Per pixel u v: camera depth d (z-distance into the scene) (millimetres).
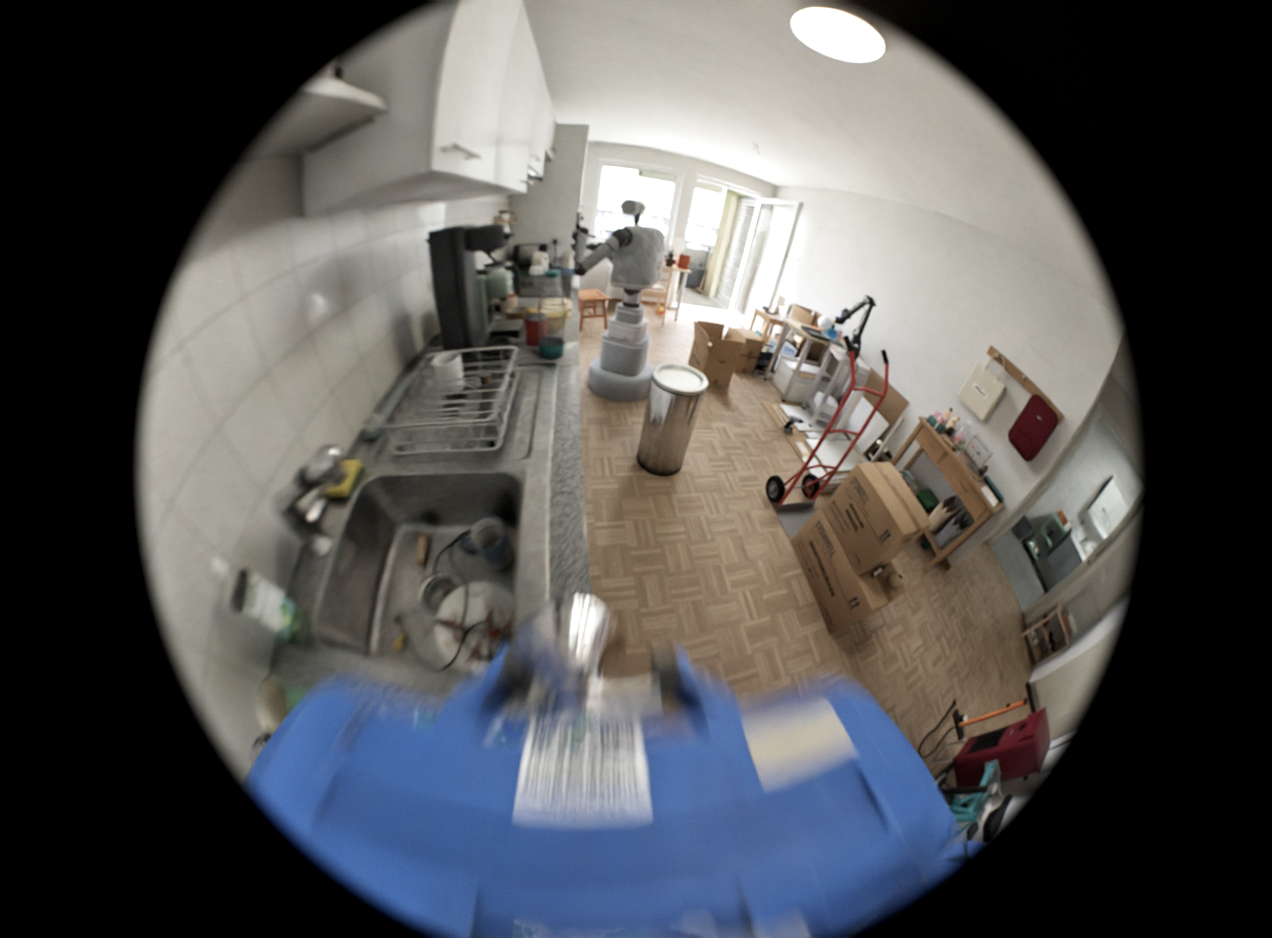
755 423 2449
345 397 501
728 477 1951
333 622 320
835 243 2435
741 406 2602
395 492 546
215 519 131
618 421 2190
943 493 1686
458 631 490
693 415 1588
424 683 284
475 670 441
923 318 1673
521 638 92
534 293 1418
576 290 1526
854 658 1153
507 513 657
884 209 1637
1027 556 1773
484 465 570
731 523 1695
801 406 2822
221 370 130
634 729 917
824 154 1332
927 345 1701
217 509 138
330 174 168
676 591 1372
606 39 444
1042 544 1621
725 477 1947
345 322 450
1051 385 637
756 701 1023
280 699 137
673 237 3662
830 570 1309
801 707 73
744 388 2857
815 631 1266
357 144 156
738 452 2145
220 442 147
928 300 1567
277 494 250
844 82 379
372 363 601
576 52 546
